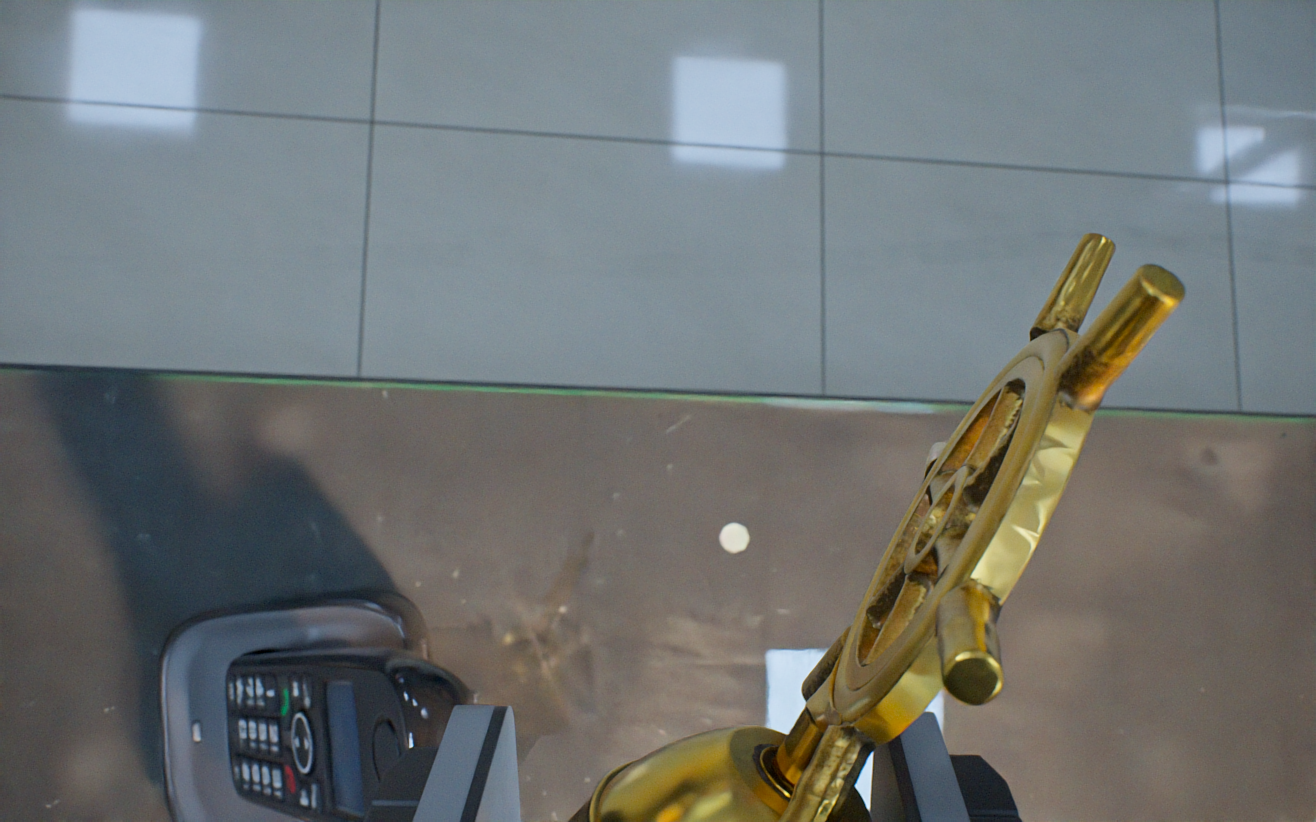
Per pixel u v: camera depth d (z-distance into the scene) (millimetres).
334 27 1512
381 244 1482
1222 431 496
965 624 95
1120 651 475
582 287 1513
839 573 462
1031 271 1609
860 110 1605
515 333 1491
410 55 1522
